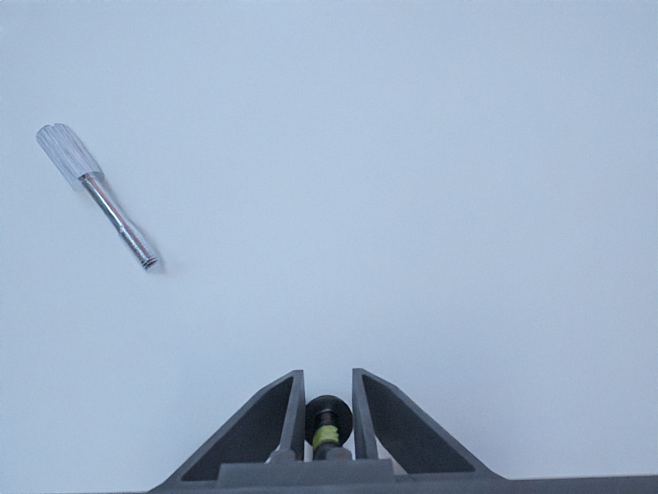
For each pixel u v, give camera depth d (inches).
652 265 5.08
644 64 5.31
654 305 5.04
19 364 4.65
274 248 4.89
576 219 5.09
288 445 2.89
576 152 5.17
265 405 3.91
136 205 4.87
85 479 4.57
